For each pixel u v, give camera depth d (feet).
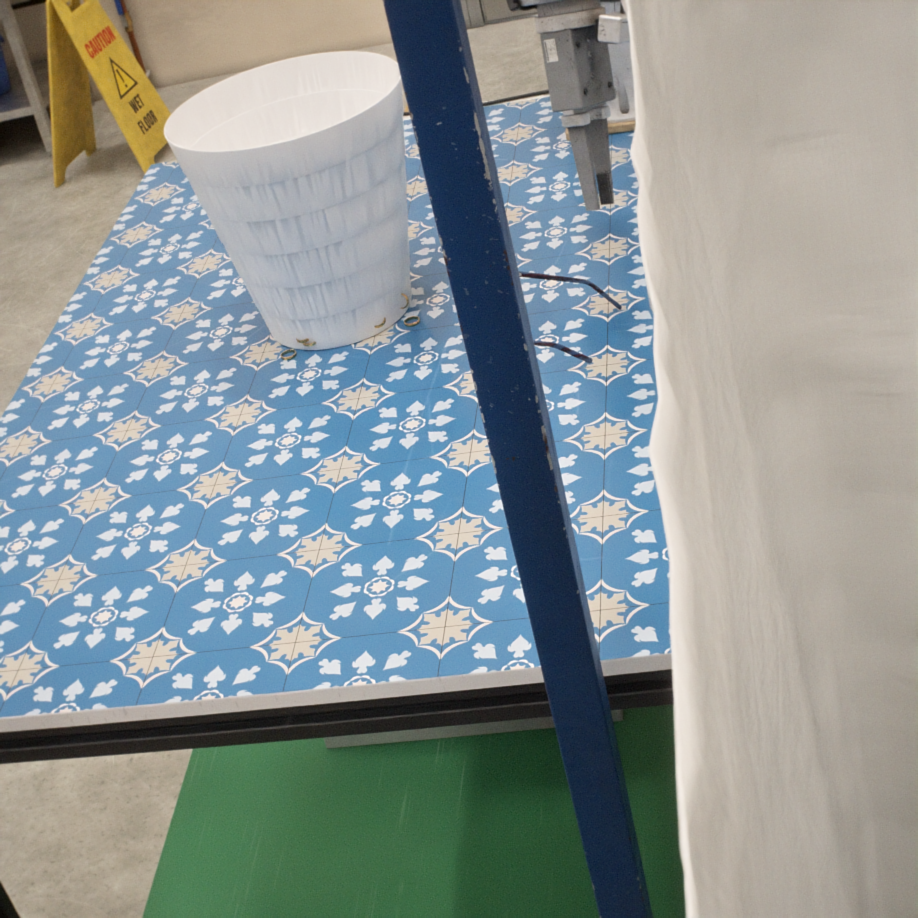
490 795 7.234
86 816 8.814
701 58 2.741
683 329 1.497
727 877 0.950
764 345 3.100
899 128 2.938
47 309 14.501
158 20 18.676
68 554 5.464
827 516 3.396
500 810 7.144
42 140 18.503
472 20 18.463
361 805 7.348
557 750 7.385
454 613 4.769
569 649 3.911
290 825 7.332
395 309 6.320
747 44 2.799
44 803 8.971
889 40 2.863
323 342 6.263
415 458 5.509
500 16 18.425
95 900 8.262
